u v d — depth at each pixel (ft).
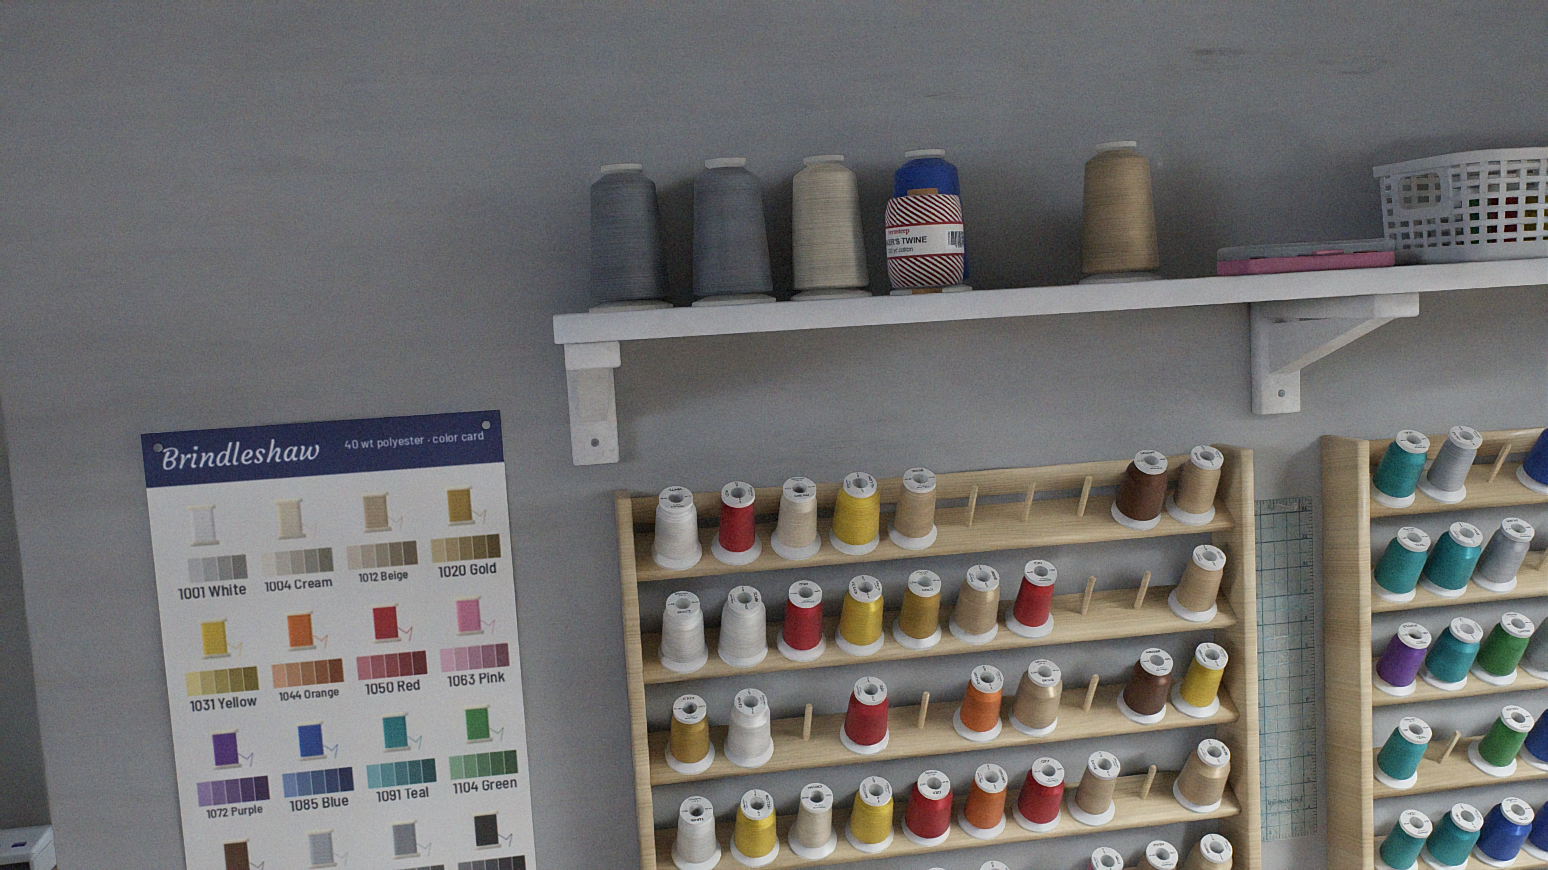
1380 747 4.122
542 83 3.591
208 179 3.486
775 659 3.689
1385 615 4.119
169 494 3.534
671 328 2.985
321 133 3.518
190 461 3.535
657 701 3.797
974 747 3.795
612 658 3.766
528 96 3.589
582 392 3.323
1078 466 3.906
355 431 3.591
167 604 3.560
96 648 3.553
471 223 3.597
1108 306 3.135
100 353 3.486
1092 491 3.937
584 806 3.794
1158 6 3.829
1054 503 3.871
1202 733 4.063
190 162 3.476
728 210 3.375
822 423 3.795
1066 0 3.787
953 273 3.162
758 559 3.653
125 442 3.516
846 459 3.815
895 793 3.932
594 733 3.779
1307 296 3.209
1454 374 4.079
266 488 3.570
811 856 3.740
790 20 3.675
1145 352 3.921
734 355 3.738
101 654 3.556
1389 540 4.098
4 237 3.425
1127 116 3.846
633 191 3.380
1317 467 4.039
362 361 3.588
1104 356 3.903
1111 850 3.840
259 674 3.613
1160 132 3.865
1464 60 3.988
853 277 3.476
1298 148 3.934
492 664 3.706
